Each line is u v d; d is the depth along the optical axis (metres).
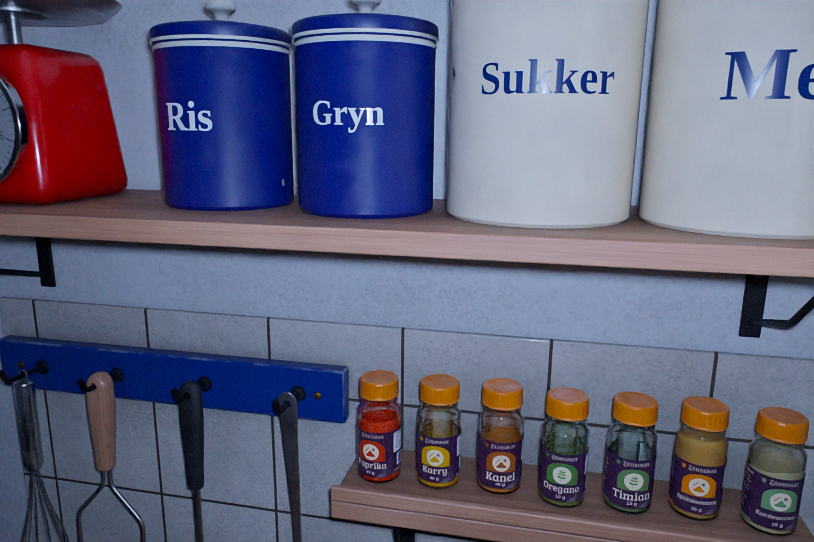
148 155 0.674
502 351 0.627
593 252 0.397
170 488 0.756
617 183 0.442
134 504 0.774
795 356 0.574
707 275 0.576
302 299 0.671
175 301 0.706
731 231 0.407
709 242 0.387
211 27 0.477
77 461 0.779
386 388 0.587
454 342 0.636
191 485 0.678
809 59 0.373
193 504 0.690
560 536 0.536
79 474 0.783
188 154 0.503
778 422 0.515
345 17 0.440
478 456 0.595
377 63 0.450
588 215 0.435
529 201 0.432
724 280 0.573
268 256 0.669
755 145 0.391
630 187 0.460
